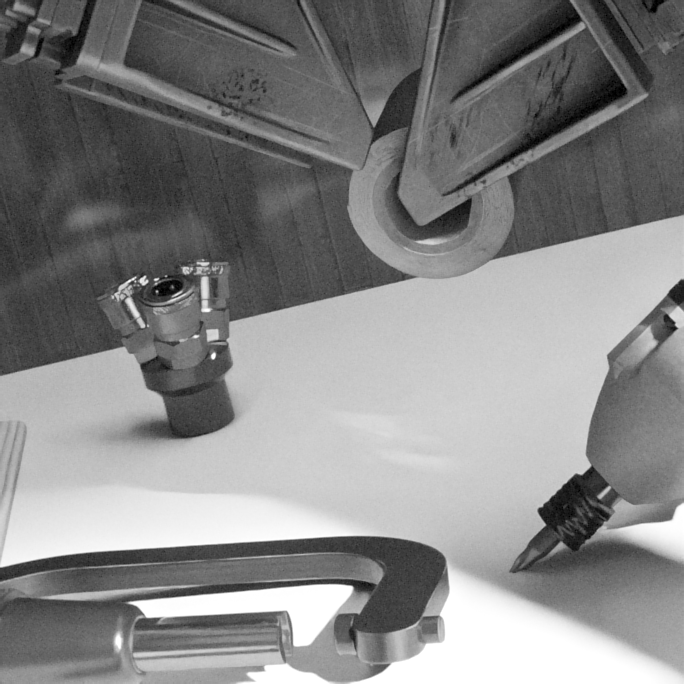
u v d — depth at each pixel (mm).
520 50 407
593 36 385
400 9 863
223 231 892
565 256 875
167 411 722
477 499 575
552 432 622
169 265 895
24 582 542
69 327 902
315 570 528
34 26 388
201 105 391
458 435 643
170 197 885
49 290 896
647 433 480
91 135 872
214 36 401
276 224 892
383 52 869
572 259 865
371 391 724
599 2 393
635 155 893
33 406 830
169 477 674
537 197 896
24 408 830
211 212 888
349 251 899
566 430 621
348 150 420
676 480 484
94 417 785
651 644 446
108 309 712
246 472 658
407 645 440
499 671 451
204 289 715
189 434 718
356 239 897
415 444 644
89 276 895
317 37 411
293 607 523
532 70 409
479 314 804
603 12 390
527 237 903
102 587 543
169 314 683
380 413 692
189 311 687
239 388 776
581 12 383
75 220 885
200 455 693
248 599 537
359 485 615
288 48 408
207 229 891
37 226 885
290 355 811
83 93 452
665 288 773
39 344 904
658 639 448
